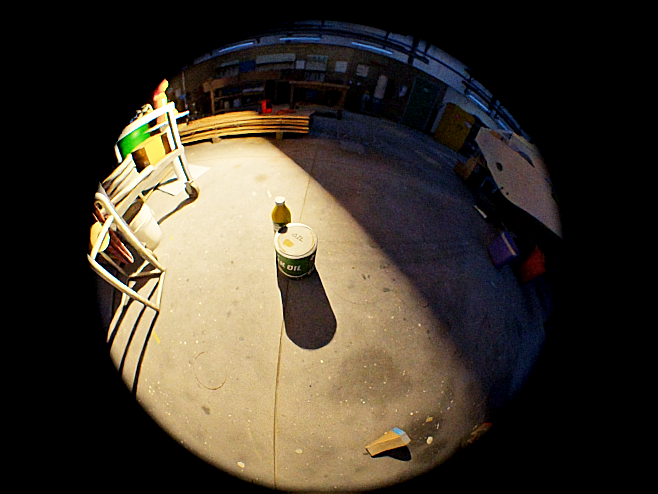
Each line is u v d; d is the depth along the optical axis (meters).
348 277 0.801
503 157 0.990
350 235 0.950
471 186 2.137
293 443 0.357
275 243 0.614
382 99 3.506
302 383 0.517
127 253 0.469
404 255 0.931
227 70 2.482
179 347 0.473
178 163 0.947
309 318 0.669
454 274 0.916
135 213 0.570
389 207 1.164
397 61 2.416
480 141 1.293
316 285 0.756
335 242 0.906
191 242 0.768
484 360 0.590
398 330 0.683
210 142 1.621
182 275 0.656
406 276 0.852
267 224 0.910
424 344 0.652
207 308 0.606
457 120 3.329
